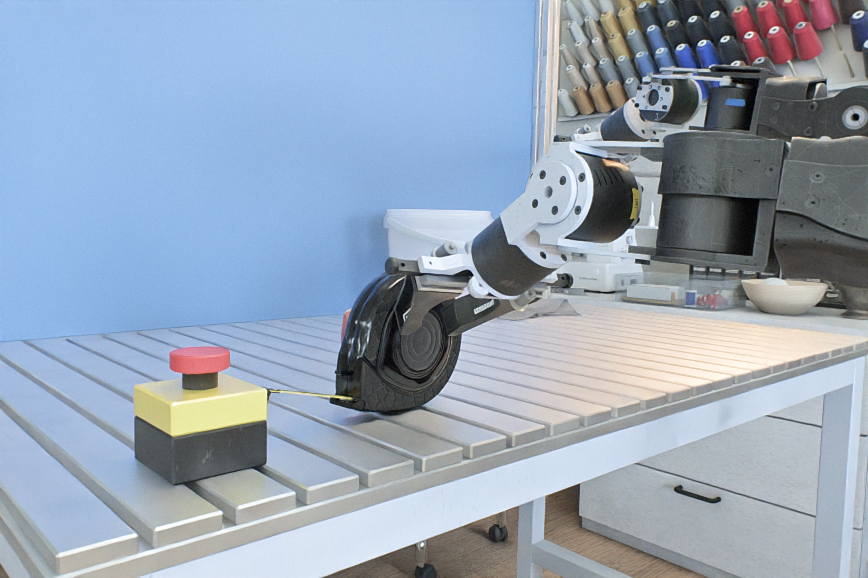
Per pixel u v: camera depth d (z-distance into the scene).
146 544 0.406
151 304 1.102
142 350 0.940
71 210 1.017
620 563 2.075
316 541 0.483
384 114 1.368
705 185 0.409
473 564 2.050
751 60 2.317
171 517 0.414
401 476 0.515
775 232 0.381
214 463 0.479
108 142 1.042
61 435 0.564
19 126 0.966
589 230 0.462
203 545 0.418
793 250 0.382
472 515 0.583
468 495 0.578
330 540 0.490
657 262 2.682
